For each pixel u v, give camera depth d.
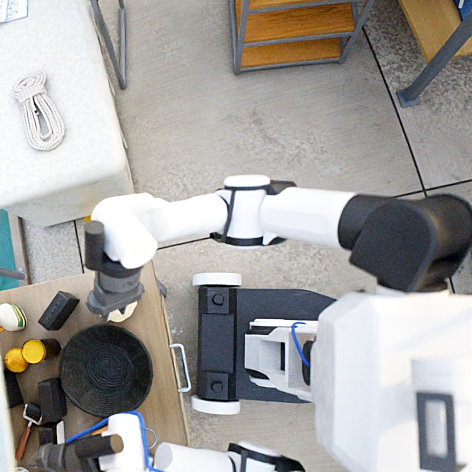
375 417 0.482
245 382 1.592
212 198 0.731
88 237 0.675
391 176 1.576
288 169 1.744
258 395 1.568
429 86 1.531
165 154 1.969
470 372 0.364
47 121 1.528
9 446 0.415
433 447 0.379
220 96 1.888
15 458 1.196
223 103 1.880
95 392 1.136
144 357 1.060
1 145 1.632
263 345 1.105
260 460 0.704
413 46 1.563
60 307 1.095
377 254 0.516
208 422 1.781
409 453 0.460
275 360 1.092
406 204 0.472
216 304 1.617
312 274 1.672
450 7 1.308
